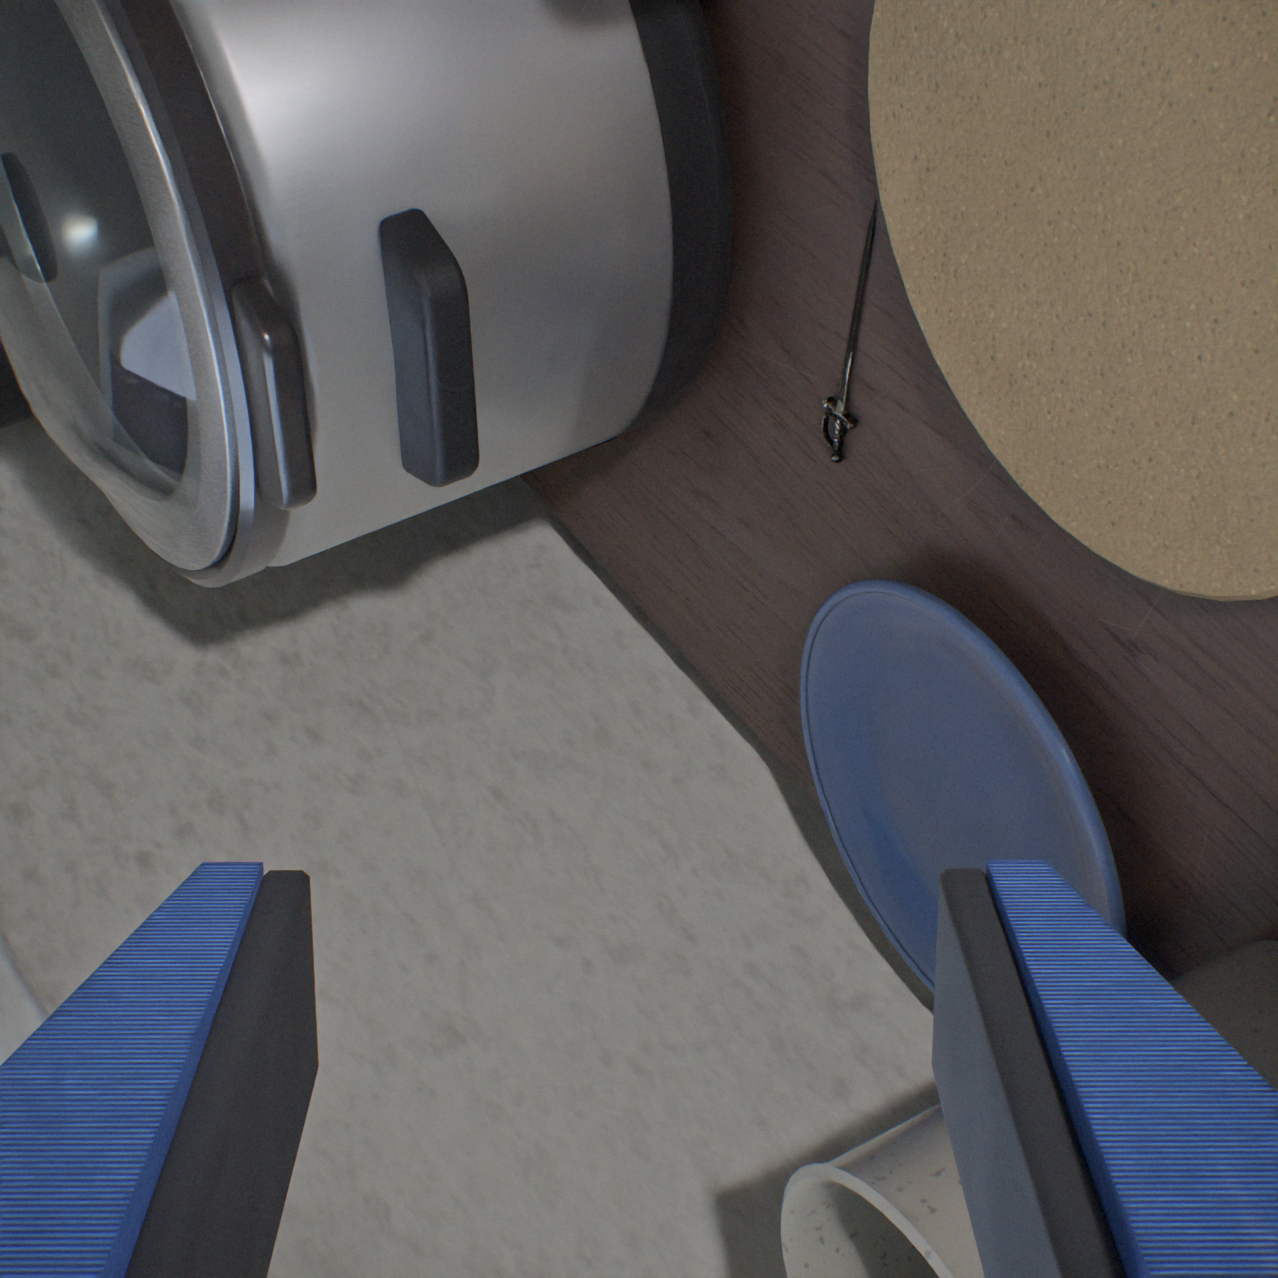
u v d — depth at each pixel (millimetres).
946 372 632
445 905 807
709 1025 773
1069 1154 80
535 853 824
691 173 677
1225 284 525
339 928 799
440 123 635
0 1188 75
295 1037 98
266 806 837
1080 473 597
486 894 810
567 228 663
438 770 851
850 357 688
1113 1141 78
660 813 838
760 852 826
